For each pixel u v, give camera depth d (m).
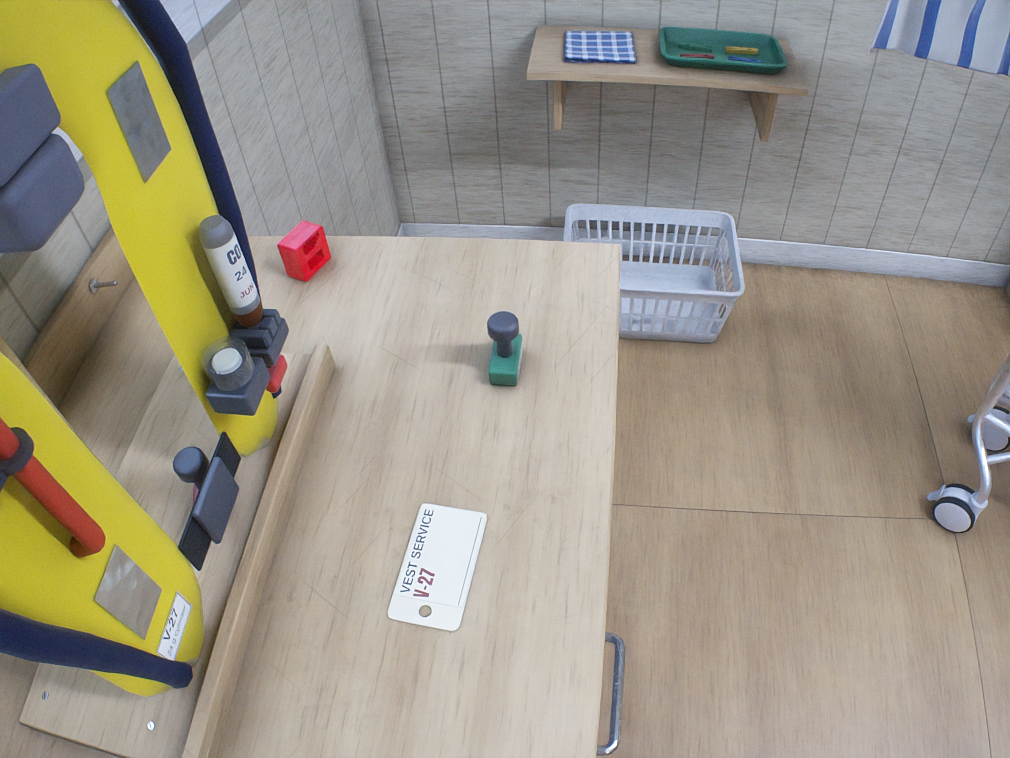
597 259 0.820
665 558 1.527
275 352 0.574
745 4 1.488
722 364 1.854
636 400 1.797
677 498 1.617
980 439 1.399
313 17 1.354
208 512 0.539
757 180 1.871
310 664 0.545
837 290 2.007
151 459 0.656
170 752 0.482
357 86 1.663
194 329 0.514
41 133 0.299
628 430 1.742
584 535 0.606
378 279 0.819
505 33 1.635
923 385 1.772
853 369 1.819
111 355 0.773
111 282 0.765
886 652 1.347
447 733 0.507
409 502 0.635
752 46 1.496
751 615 1.430
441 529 0.615
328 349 0.715
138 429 0.680
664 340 1.909
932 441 1.661
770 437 1.703
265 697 0.528
